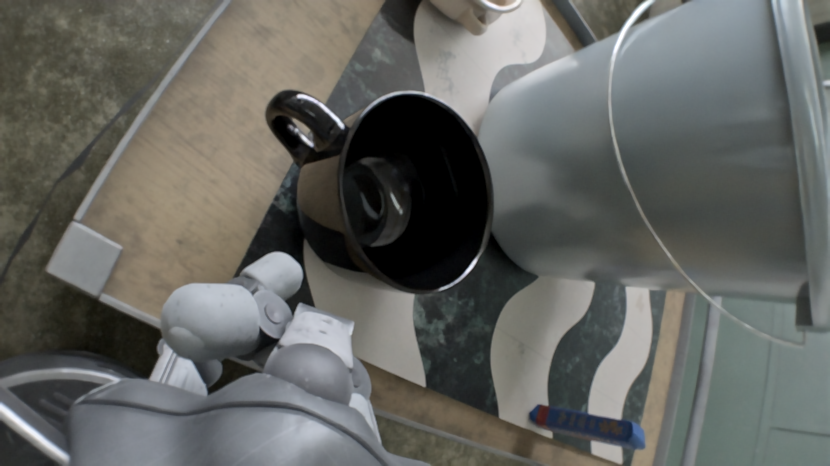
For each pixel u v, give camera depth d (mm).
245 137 281
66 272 195
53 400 606
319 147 251
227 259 270
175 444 70
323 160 243
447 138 301
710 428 1722
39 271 786
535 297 472
